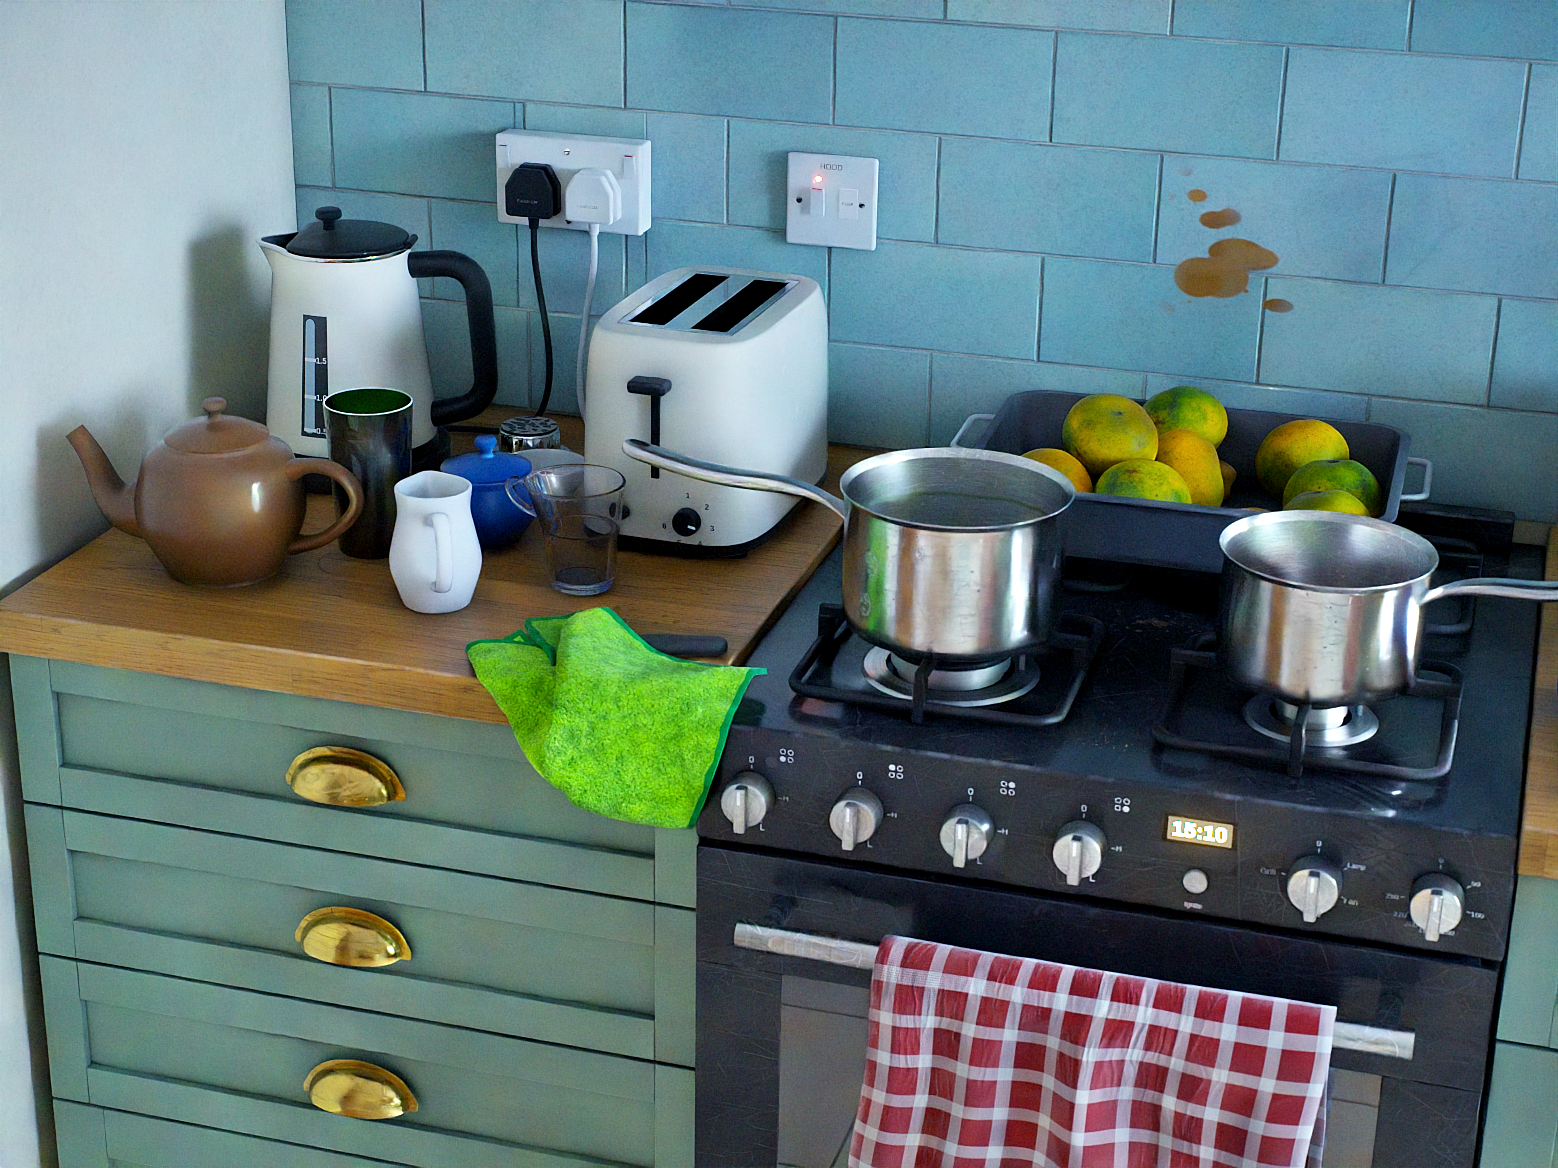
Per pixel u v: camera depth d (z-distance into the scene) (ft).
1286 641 6.318
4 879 7.428
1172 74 7.661
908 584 6.510
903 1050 6.424
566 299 8.470
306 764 6.968
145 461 7.142
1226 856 6.275
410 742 6.896
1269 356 7.877
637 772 6.570
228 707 7.022
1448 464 7.839
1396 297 7.707
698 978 6.807
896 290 8.139
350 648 6.843
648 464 7.377
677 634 6.852
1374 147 7.573
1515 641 7.103
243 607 7.084
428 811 6.989
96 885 7.399
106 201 7.500
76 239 7.372
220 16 7.998
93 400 7.565
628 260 8.360
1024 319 8.054
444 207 8.477
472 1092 7.282
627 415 7.350
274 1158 7.536
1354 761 6.274
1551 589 6.172
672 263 8.319
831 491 7.999
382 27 8.315
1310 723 6.552
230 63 8.093
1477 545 7.611
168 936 7.362
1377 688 6.350
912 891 6.532
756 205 8.171
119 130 7.520
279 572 7.319
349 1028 7.292
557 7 8.125
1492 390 7.725
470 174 8.410
